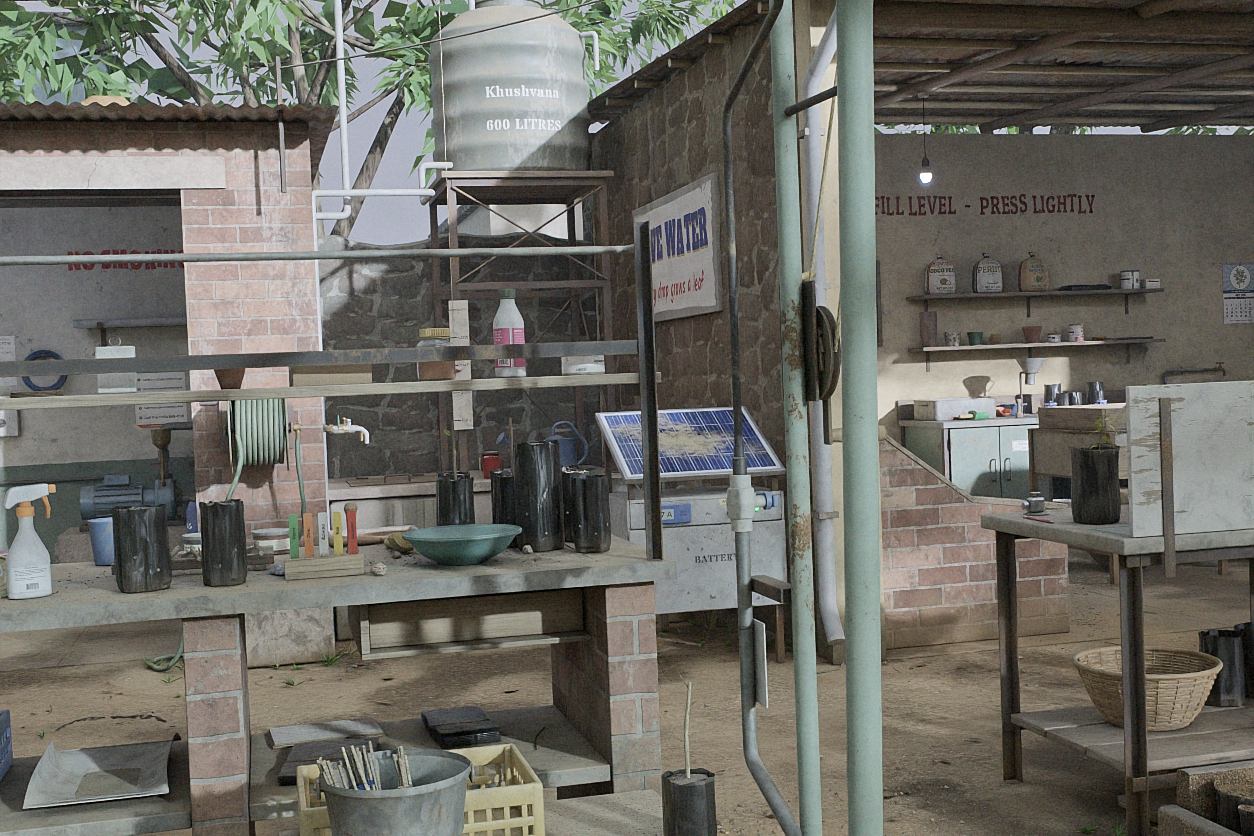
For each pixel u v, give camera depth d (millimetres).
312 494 6652
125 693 5764
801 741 2403
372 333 9126
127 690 5827
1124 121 10229
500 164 8279
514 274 9340
